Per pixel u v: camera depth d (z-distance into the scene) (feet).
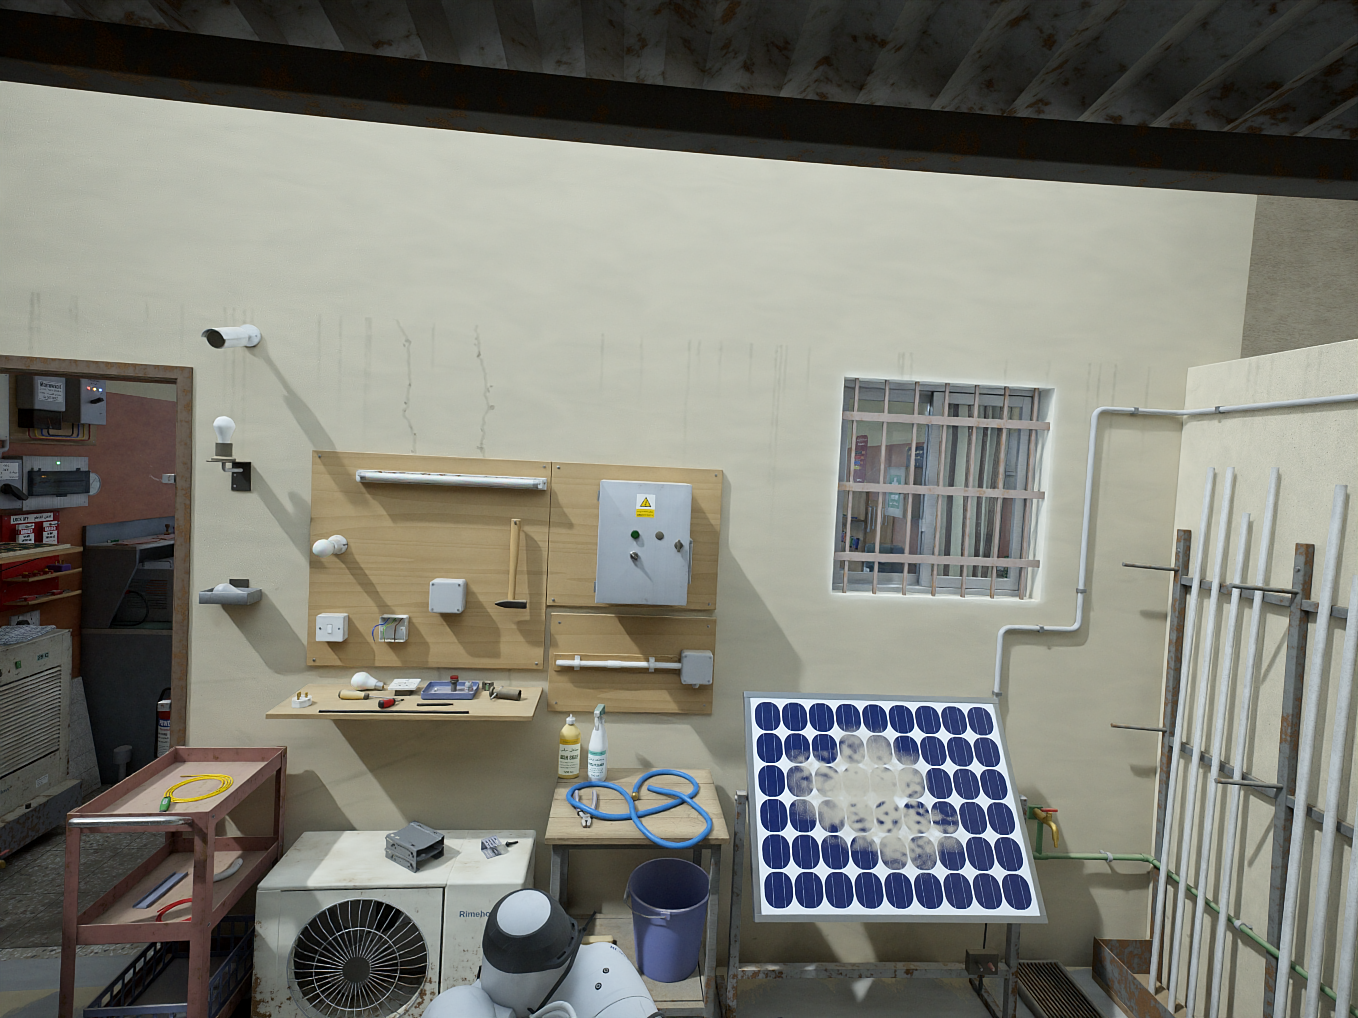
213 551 7.417
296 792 7.617
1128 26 1.903
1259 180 2.200
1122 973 7.843
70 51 1.875
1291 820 6.792
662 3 1.873
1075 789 8.384
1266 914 7.055
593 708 7.785
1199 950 7.453
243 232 7.283
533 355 7.591
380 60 1.938
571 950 2.790
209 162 7.224
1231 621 7.320
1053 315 8.064
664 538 7.095
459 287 7.490
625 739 7.894
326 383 7.425
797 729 7.316
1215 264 8.195
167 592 12.198
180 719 7.458
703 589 7.823
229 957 6.823
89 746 11.600
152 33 1.888
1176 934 7.719
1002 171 2.187
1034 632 8.242
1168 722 8.152
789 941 8.178
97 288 7.197
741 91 2.204
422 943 7.097
